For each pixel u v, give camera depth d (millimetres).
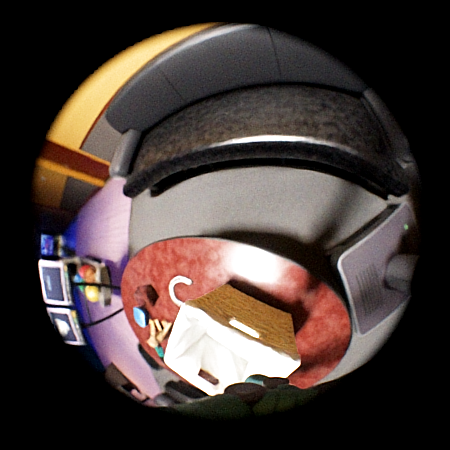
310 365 257
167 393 566
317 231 781
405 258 247
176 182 1282
